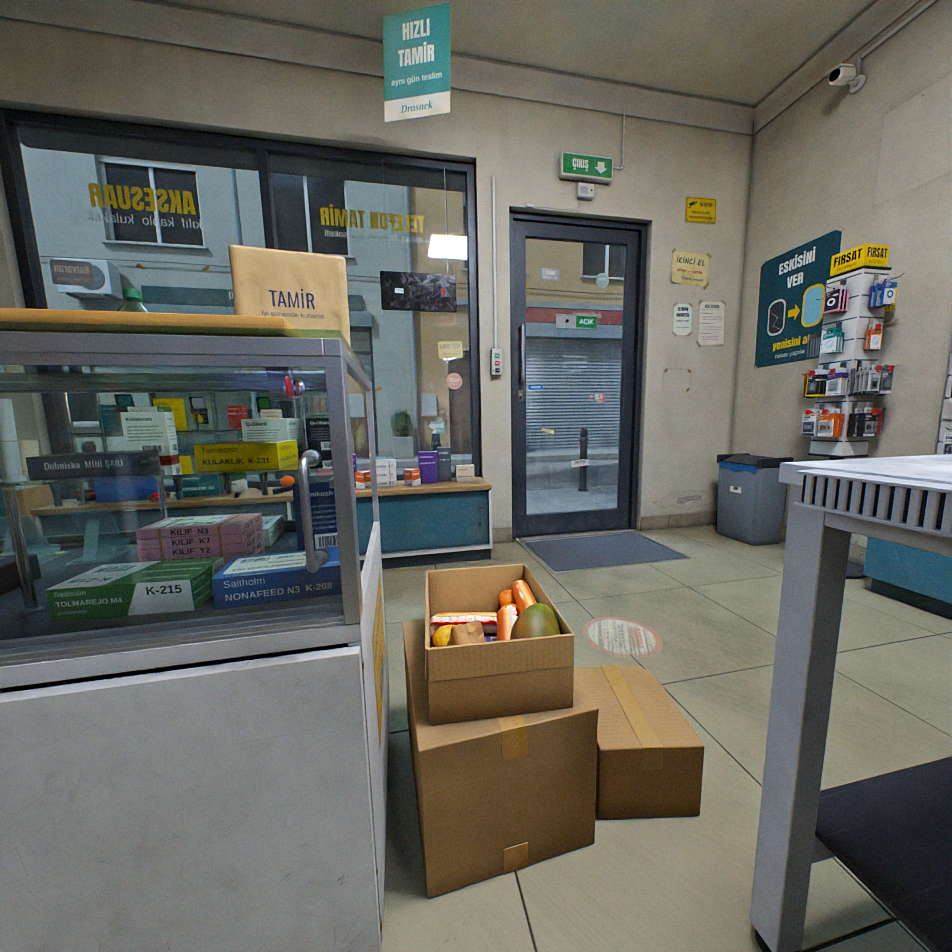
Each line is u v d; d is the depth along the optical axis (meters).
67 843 0.446
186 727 0.457
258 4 1.873
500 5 1.899
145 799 0.458
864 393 1.876
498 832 0.711
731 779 0.907
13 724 0.418
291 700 0.478
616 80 2.335
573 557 2.368
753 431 2.780
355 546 0.490
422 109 1.676
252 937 0.510
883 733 1.028
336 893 0.527
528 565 2.258
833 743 1.000
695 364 2.820
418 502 2.218
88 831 0.449
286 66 2.065
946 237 1.770
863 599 1.767
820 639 0.520
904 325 1.931
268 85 2.060
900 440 1.969
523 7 1.911
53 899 0.451
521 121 2.348
